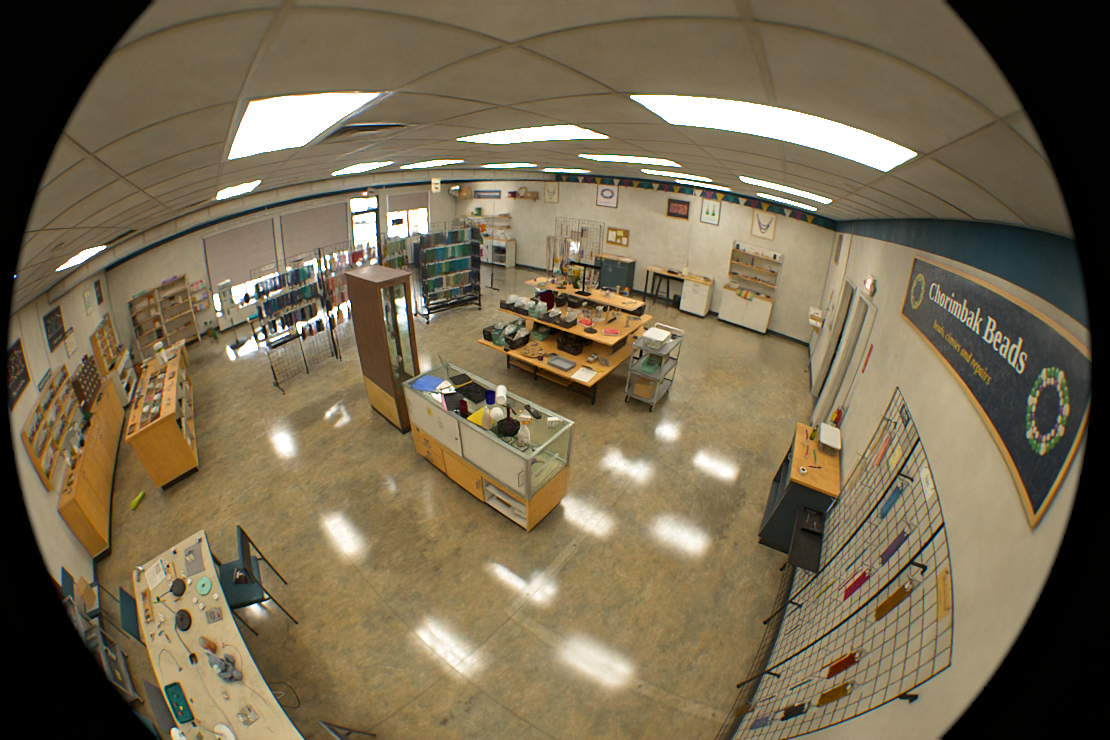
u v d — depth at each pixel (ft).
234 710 1.674
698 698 4.767
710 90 2.767
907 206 4.125
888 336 6.446
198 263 18.004
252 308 22.814
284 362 17.127
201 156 2.828
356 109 3.606
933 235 3.788
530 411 9.187
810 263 20.220
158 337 15.977
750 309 23.472
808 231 19.428
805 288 21.138
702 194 23.402
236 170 5.108
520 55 2.430
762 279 23.066
